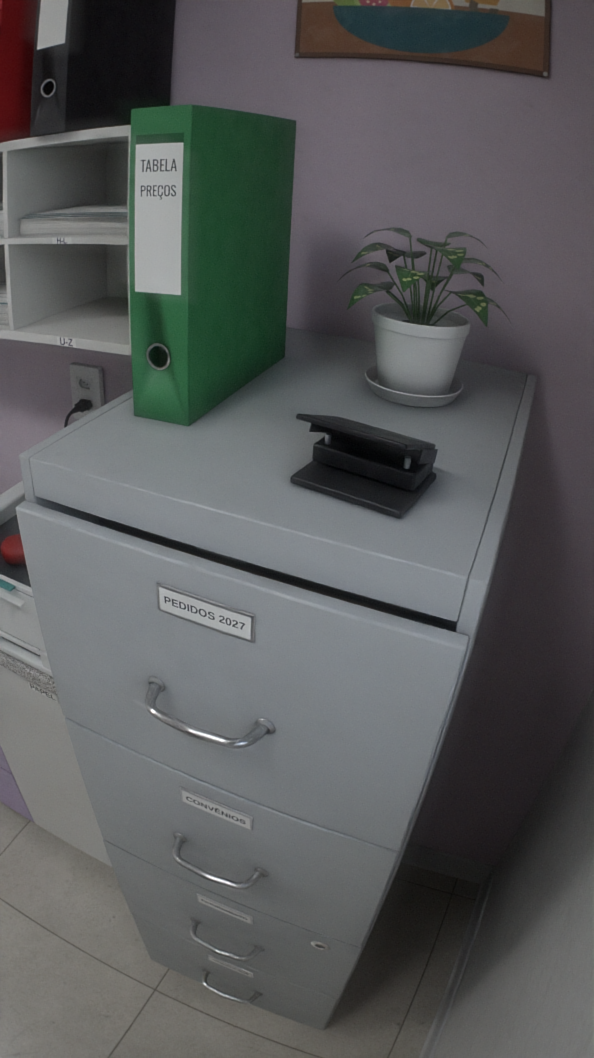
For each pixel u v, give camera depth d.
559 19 0.674
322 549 0.535
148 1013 1.204
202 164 0.585
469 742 1.365
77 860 1.590
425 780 0.615
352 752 0.606
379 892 0.721
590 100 0.724
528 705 1.255
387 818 0.637
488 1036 0.751
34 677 1.109
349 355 0.958
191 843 0.841
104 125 0.840
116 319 1.043
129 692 0.710
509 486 0.625
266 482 0.607
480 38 0.734
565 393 0.956
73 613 0.684
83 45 0.725
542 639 1.173
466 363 0.968
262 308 0.817
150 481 0.599
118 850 0.971
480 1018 0.866
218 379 0.749
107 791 0.866
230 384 0.783
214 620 0.591
